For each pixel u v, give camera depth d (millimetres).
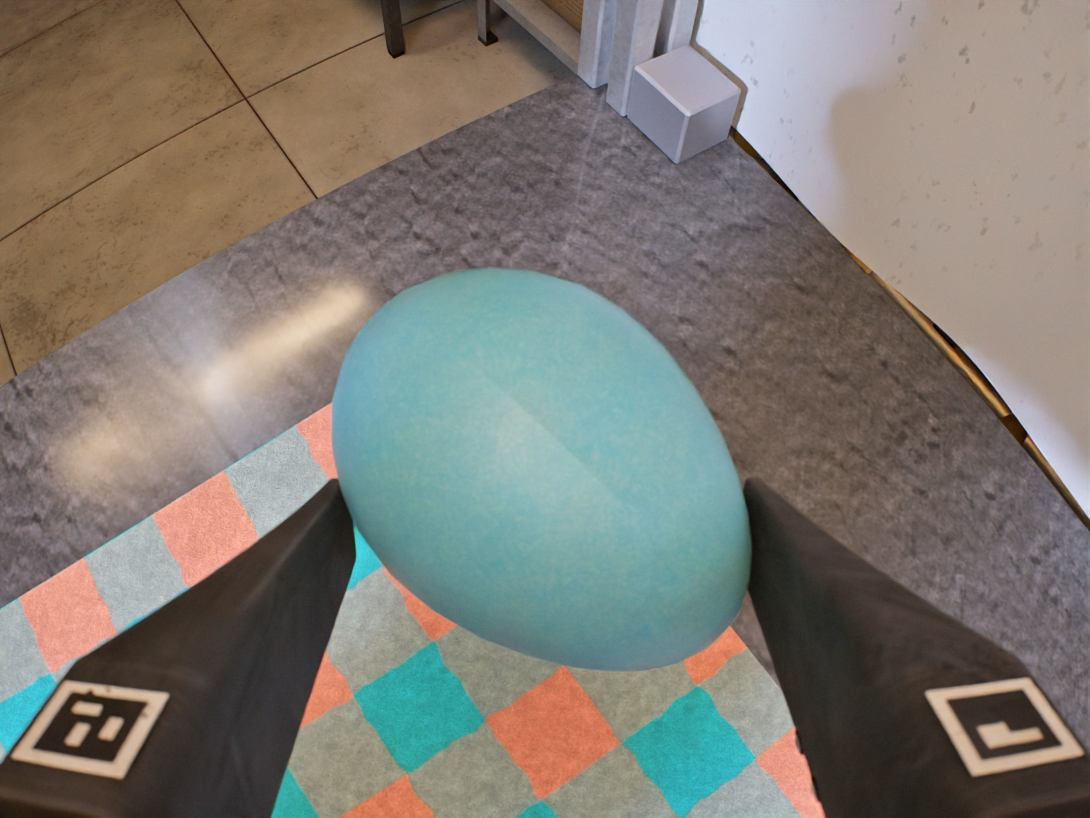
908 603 93
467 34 1721
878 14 285
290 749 103
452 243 370
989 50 251
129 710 71
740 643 295
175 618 89
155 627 87
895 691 78
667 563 115
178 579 296
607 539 112
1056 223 274
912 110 298
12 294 1398
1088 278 273
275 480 316
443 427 113
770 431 336
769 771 275
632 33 359
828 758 92
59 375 335
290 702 104
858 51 305
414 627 294
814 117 351
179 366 339
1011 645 299
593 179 390
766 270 371
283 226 372
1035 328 311
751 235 380
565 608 115
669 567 116
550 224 377
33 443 320
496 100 1631
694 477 119
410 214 377
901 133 310
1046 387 319
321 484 316
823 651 97
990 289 323
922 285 355
